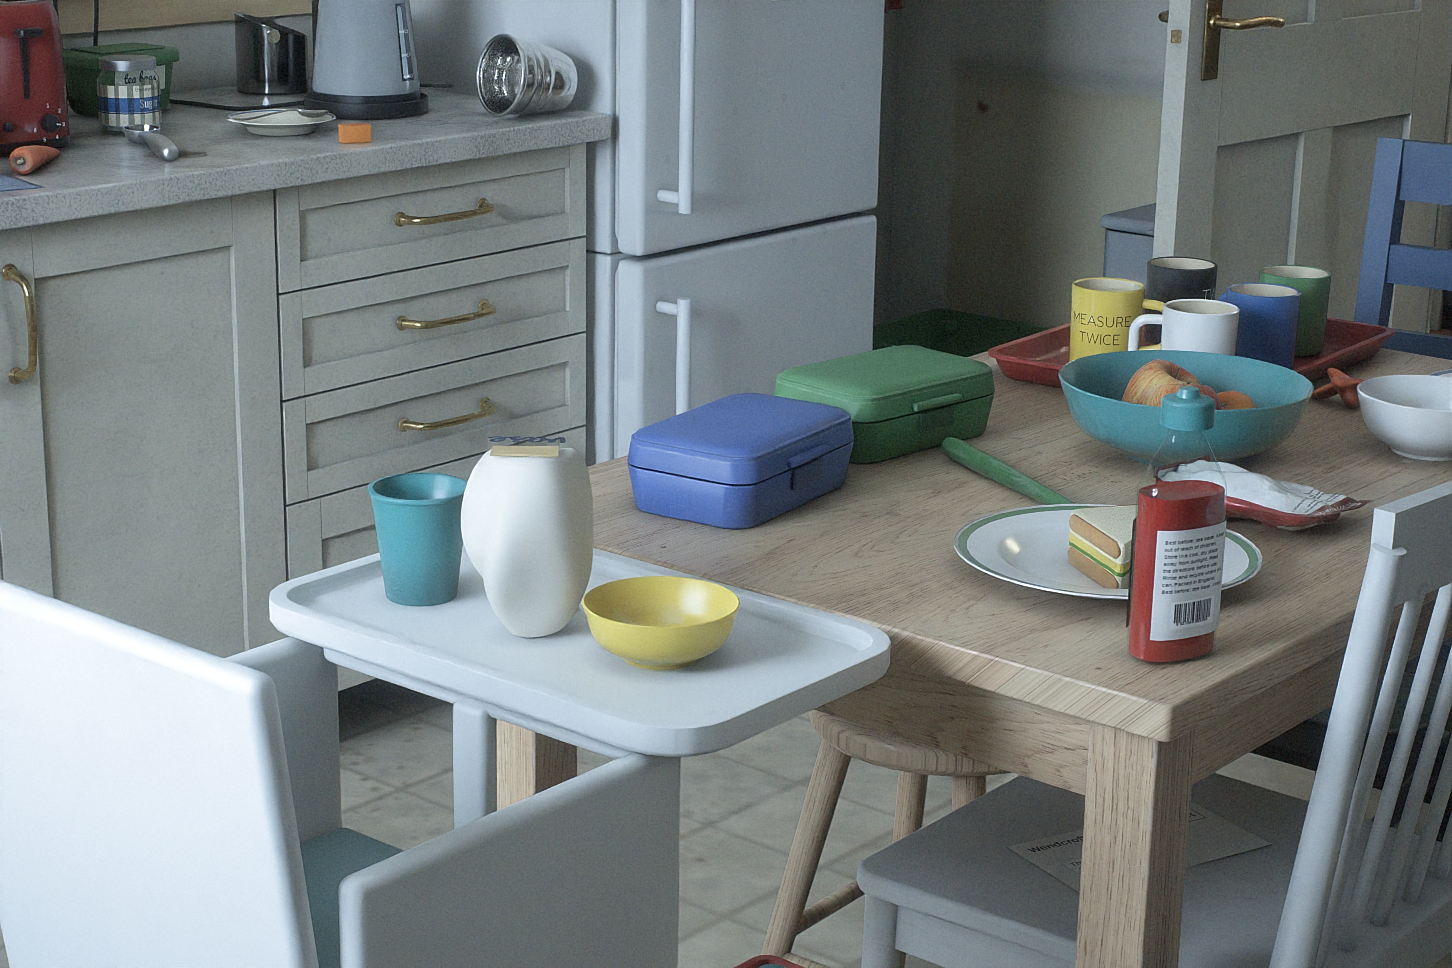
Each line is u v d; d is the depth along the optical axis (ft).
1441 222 21.202
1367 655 6.238
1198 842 7.610
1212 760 6.552
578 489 6.363
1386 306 10.797
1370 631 6.217
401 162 11.203
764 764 12.015
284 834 5.042
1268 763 12.131
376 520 6.627
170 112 11.986
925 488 7.791
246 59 12.595
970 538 7.096
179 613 10.937
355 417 11.506
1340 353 9.227
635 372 12.543
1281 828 7.731
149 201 10.191
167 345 10.602
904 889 7.294
